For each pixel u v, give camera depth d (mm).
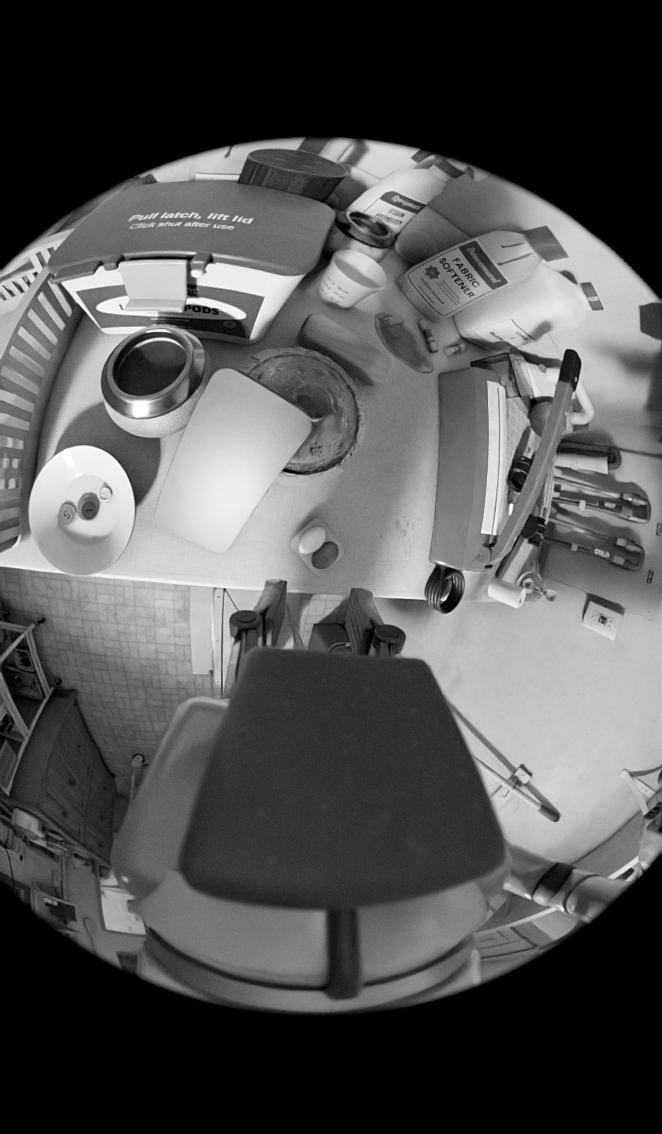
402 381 251
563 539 524
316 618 1432
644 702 223
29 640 653
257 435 151
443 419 280
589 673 412
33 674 671
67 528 159
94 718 1030
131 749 1190
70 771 629
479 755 675
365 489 279
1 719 354
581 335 158
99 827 627
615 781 202
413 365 248
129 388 110
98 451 142
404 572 344
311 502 259
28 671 664
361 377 211
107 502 172
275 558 263
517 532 248
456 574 367
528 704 570
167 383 120
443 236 110
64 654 881
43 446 127
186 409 137
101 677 1005
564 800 323
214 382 120
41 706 661
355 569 308
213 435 146
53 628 827
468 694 790
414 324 225
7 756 277
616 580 366
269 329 177
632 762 182
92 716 1022
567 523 487
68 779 578
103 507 171
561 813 306
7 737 408
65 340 85
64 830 338
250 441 153
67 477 144
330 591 304
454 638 894
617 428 303
